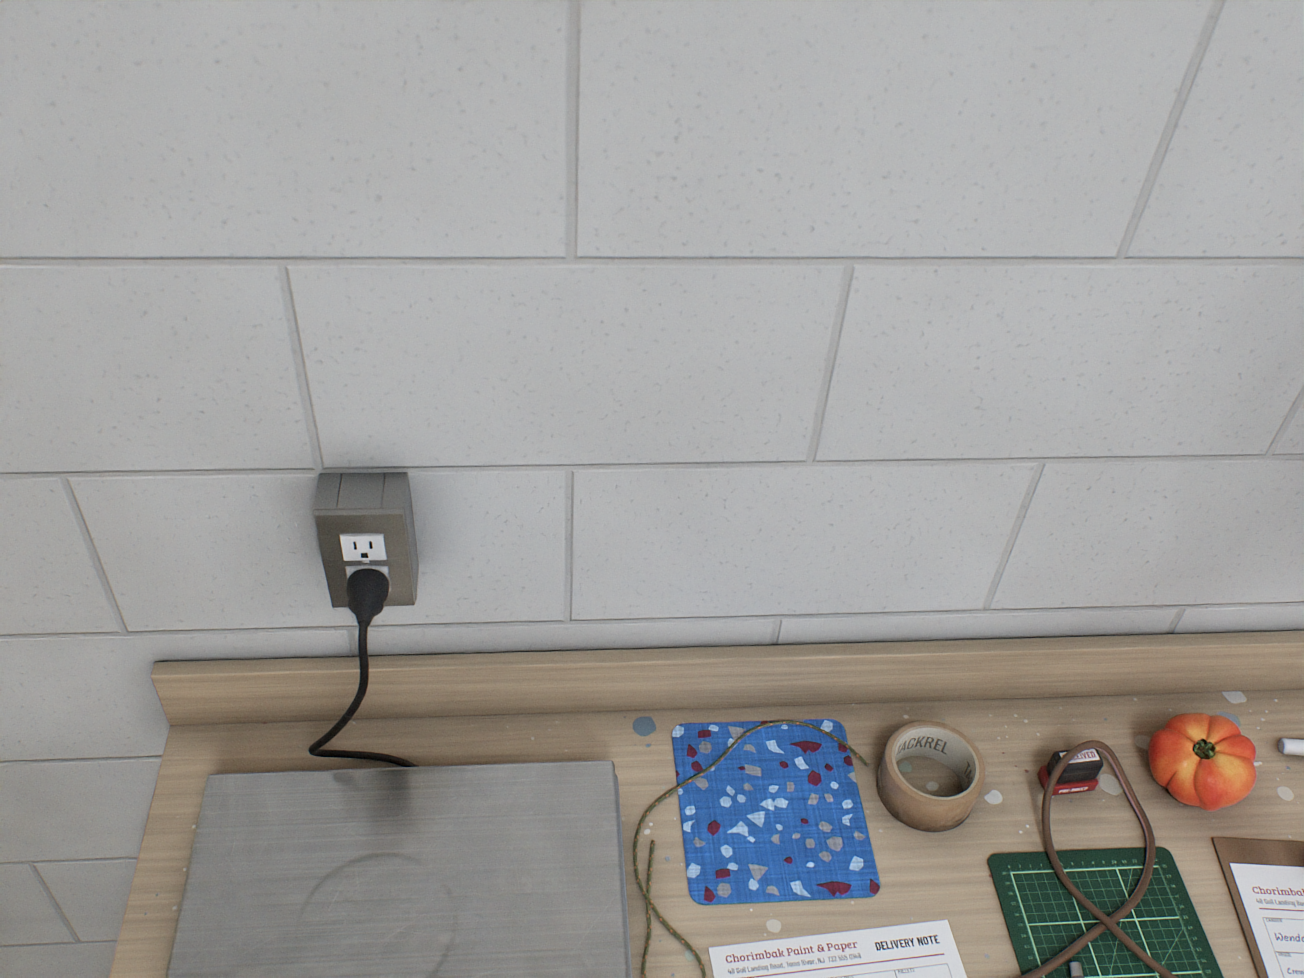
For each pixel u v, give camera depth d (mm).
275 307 878
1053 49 782
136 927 1041
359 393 940
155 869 1079
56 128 771
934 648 1199
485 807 1036
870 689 1228
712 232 860
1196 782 1140
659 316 908
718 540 1087
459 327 902
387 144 795
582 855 1009
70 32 729
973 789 1123
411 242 848
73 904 1460
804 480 1042
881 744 1211
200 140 783
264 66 752
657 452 1006
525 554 1082
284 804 1029
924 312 924
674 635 1179
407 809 1032
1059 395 994
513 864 1000
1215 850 1142
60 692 1173
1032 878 1111
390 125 786
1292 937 1081
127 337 887
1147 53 788
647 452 1005
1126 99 810
